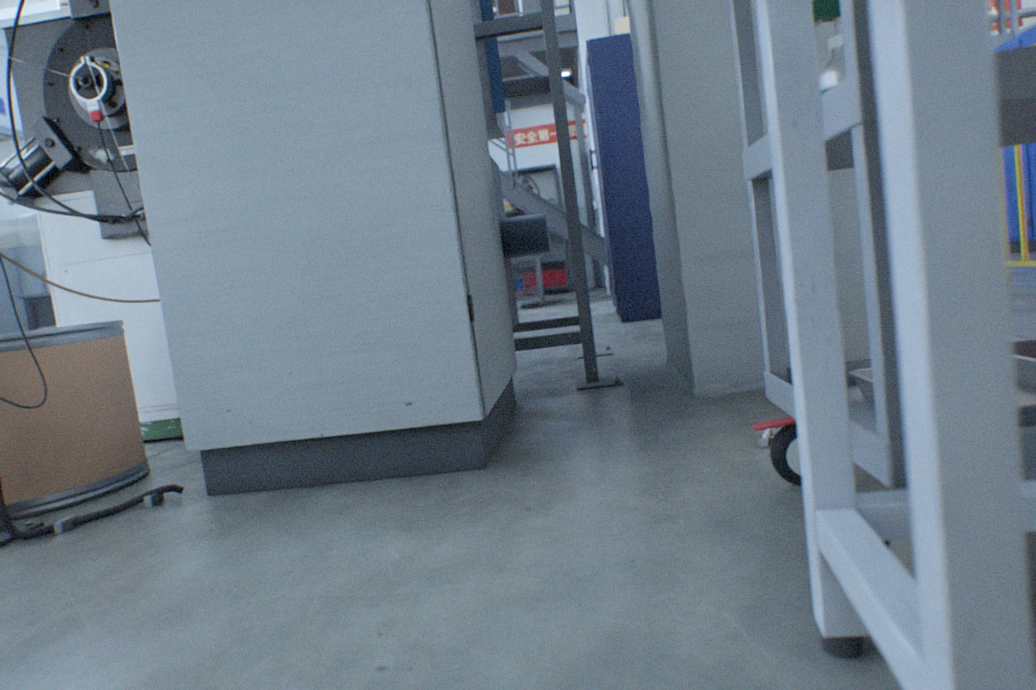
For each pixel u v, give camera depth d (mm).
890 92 322
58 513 1473
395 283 1352
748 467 1195
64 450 1513
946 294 311
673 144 1755
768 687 596
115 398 1632
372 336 1366
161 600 948
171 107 1357
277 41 1327
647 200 4171
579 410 1851
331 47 1319
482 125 1884
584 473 1286
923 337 316
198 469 1726
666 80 1741
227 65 1340
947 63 301
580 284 2186
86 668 783
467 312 1346
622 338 3410
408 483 1369
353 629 798
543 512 1107
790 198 588
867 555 512
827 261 588
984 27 298
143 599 959
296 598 901
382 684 678
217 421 1411
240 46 1334
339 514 1229
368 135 1329
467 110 1629
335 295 1364
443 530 1083
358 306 1363
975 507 319
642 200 4174
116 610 933
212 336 1395
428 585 891
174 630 852
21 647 857
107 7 1974
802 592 749
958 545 322
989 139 302
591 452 1423
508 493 1226
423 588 884
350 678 696
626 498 1121
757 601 743
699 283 1782
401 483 1375
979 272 308
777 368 1079
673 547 910
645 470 1256
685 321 1816
